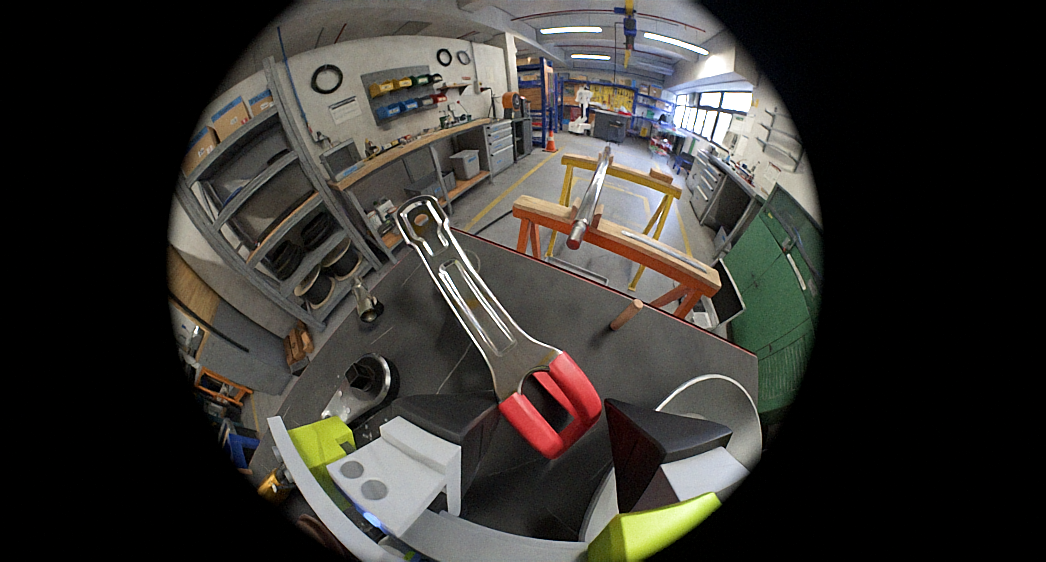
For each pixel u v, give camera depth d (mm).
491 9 1186
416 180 2085
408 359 126
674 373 85
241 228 548
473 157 2023
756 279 457
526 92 2767
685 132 2579
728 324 689
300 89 536
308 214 1128
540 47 2524
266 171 478
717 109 1095
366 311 135
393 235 1562
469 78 1888
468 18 1126
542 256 1434
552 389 95
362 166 1033
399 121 1516
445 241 97
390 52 936
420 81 1250
